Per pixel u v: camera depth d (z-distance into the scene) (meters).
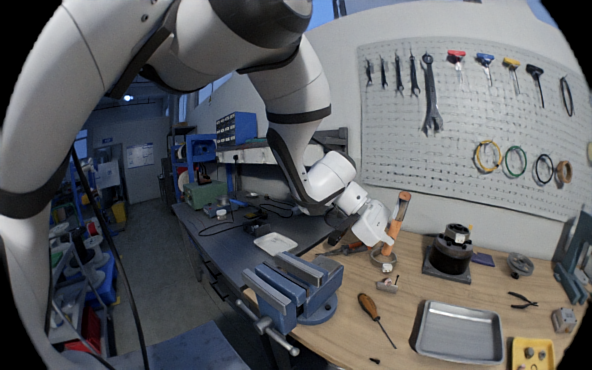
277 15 0.075
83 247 0.758
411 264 0.544
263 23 0.078
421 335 0.244
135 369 0.122
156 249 1.971
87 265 0.724
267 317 0.303
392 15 0.533
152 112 6.239
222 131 1.378
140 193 4.329
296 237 0.809
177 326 0.926
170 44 0.081
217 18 0.069
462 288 0.359
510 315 0.165
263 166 1.487
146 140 4.207
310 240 0.779
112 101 4.188
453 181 0.596
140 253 1.789
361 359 0.247
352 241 0.754
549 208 0.213
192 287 1.414
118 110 4.710
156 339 0.730
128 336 0.617
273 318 0.296
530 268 0.210
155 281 1.360
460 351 0.174
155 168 4.655
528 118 0.247
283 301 0.247
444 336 0.234
